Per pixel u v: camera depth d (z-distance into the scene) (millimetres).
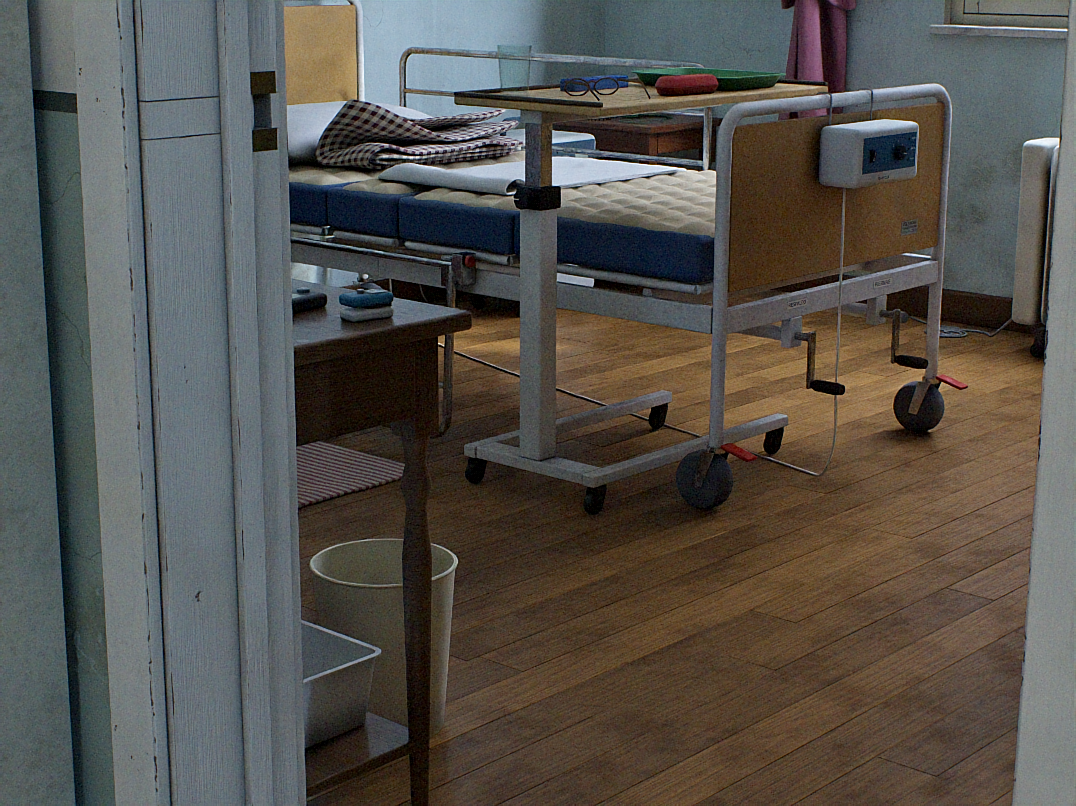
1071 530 1067
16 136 1685
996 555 3614
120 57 1593
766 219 3847
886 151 3943
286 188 1753
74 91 1676
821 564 3558
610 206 4129
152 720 1739
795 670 3039
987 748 2746
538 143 3784
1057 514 1071
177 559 1718
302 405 2103
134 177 1623
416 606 2314
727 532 3749
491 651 3119
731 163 3729
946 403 4809
